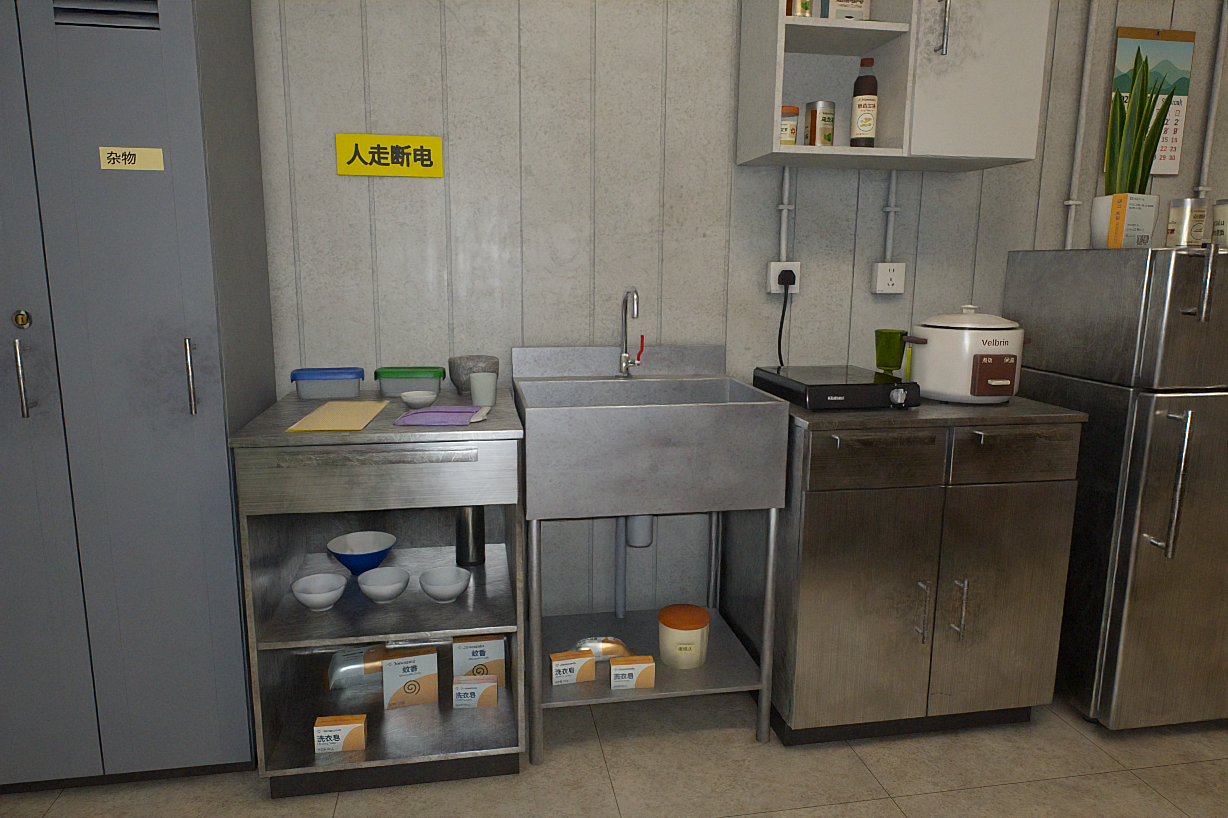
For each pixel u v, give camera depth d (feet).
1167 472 5.997
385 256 6.738
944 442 5.894
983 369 6.141
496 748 5.772
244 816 5.492
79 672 5.454
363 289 6.754
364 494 5.219
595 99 6.811
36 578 5.299
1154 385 5.870
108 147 4.929
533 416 5.581
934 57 6.239
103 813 5.511
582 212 6.958
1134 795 5.783
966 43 6.264
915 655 6.175
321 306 6.719
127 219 5.019
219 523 5.442
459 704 6.283
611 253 7.065
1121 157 6.616
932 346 6.377
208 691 5.631
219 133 5.350
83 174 4.933
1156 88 7.662
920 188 7.473
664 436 5.774
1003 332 6.158
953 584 6.123
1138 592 6.145
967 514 6.036
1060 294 6.768
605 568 7.578
